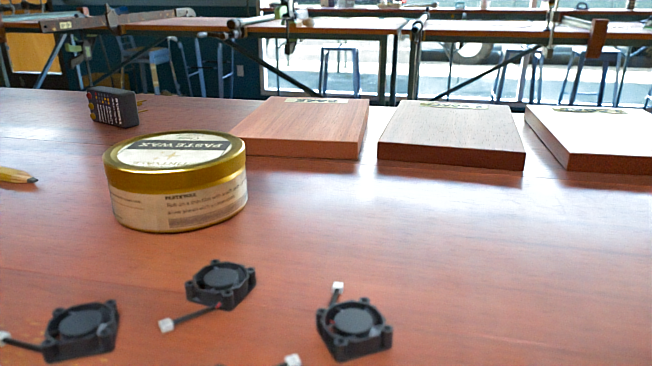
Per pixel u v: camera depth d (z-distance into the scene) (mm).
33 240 330
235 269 284
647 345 233
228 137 393
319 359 224
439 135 496
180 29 2524
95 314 240
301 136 494
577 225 350
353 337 225
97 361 223
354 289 276
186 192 329
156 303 264
